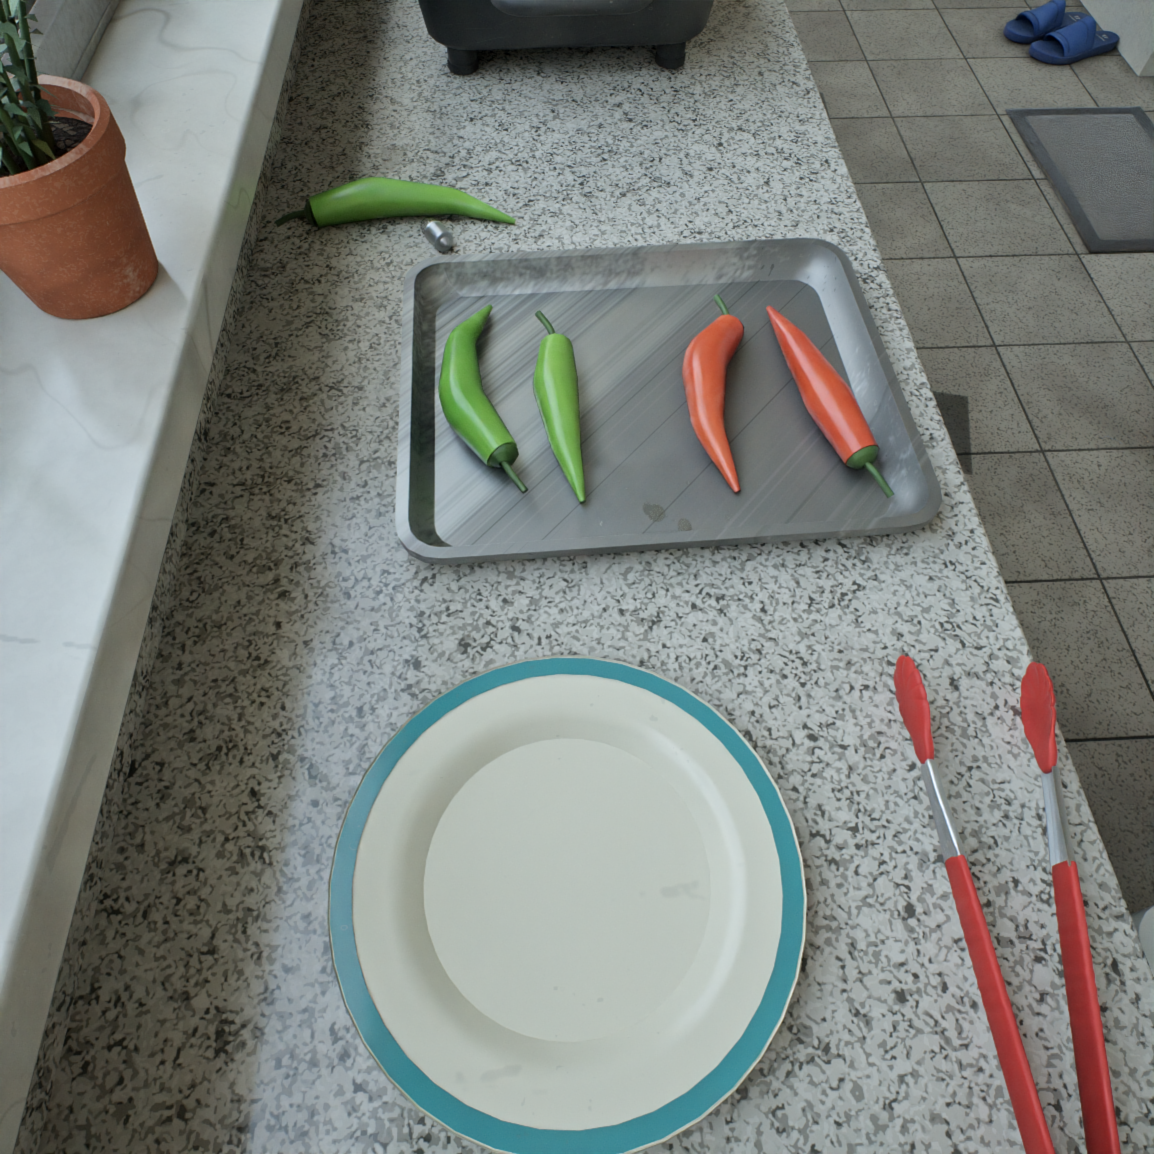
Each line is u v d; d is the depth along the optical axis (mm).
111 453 341
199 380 389
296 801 386
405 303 534
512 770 388
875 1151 316
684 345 544
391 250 596
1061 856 361
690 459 493
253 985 345
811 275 577
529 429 505
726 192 634
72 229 341
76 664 291
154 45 513
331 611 439
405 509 448
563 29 673
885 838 378
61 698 284
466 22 663
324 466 491
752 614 440
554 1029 332
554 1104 308
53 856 263
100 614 301
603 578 451
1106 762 1280
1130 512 1533
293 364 535
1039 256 1919
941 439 505
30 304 388
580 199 629
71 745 276
